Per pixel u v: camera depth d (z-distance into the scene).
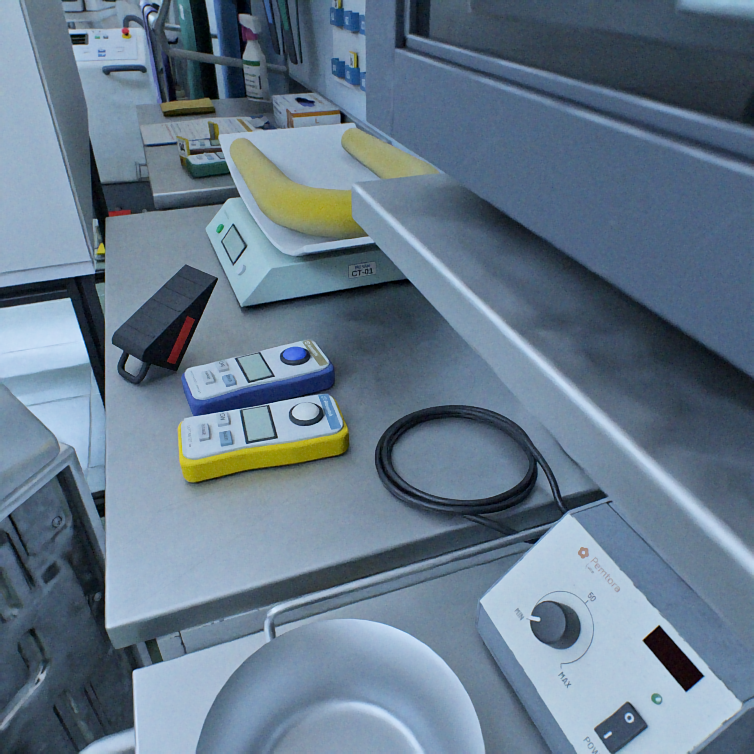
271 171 0.859
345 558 0.505
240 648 0.461
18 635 0.615
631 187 0.138
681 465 0.142
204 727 0.353
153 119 1.718
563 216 0.163
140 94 3.052
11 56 0.935
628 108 0.139
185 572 0.493
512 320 0.198
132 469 0.591
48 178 1.039
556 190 0.164
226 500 0.557
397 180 0.317
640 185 0.135
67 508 0.662
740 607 0.124
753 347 0.116
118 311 0.848
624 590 0.385
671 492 0.137
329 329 0.809
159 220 1.133
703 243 0.122
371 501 0.557
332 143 1.147
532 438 0.629
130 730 0.427
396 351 0.765
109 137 3.127
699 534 0.131
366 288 0.907
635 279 0.142
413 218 0.272
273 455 0.582
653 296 0.138
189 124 1.652
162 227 1.105
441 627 0.476
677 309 0.132
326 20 1.556
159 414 0.660
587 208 0.153
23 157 1.010
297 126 1.495
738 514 0.130
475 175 0.203
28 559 0.626
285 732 0.409
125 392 0.693
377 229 0.290
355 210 0.316
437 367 0.736
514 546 0.575
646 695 0.352
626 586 0.385
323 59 1.643
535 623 0.394
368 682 0.418
